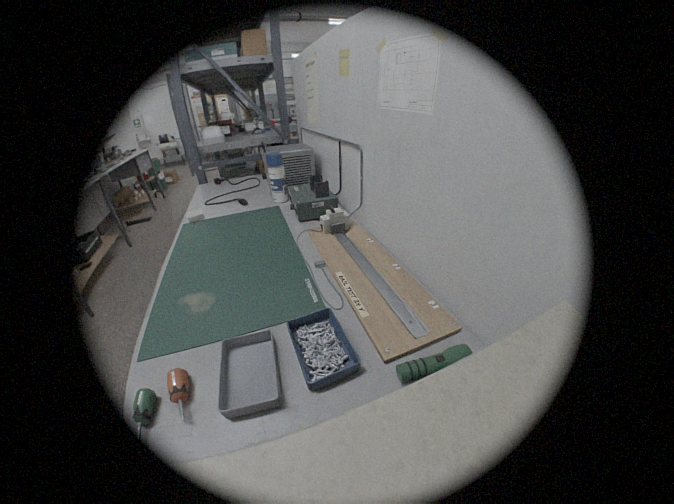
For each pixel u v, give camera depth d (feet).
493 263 1.128
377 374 1.185
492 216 1.070
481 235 1.161
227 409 0.964
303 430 0.429
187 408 1.044
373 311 1.489
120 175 9.456
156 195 12.611
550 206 0.792
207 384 1.154
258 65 4.521
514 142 0.861
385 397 0.477
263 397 1.094
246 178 4.337
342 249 2.102
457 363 0.529
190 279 1.872
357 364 1.138
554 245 0.812
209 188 3.971
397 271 1.813
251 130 5.282
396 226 1.926
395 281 1.718
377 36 1.442
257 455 0.390
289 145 3.497
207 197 3.574
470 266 1.282
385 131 1.729
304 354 1.275
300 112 3.844
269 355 1.288
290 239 2.344
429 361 1.126
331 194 2.699
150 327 1.456
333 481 0.354
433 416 0.436
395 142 1.651
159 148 18.834
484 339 1.284
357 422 0.437
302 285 1.764
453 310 1.499
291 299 1.646
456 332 1.359
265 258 2.082
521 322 1.029
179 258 2.141
